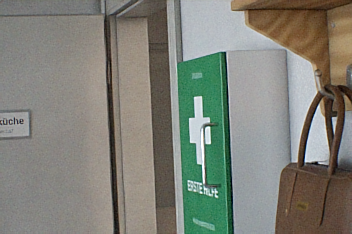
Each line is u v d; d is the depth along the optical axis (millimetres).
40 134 3001
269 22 1303
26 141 2982
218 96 1526
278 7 1284
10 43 2964
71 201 3038
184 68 1735
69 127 3040
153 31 4780
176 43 2223
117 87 3123
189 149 1726
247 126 1521
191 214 1733
